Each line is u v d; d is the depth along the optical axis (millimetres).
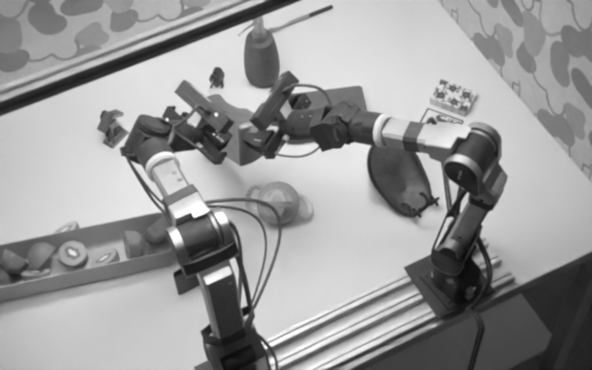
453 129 1603
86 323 1937
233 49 2336
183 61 2319
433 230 2035
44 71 954
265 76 2219
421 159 2138
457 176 1589
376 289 1937
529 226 2034
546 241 2013
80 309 1955
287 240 2031
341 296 1954
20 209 2094
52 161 2164
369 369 2510
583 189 2082
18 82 947
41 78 953
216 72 2261
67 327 1934
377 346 1882
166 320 1935
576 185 2088
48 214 2085
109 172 2142
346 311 1914
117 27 2241
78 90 2277
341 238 2030
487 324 2572
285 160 2147
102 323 1936
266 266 1997
